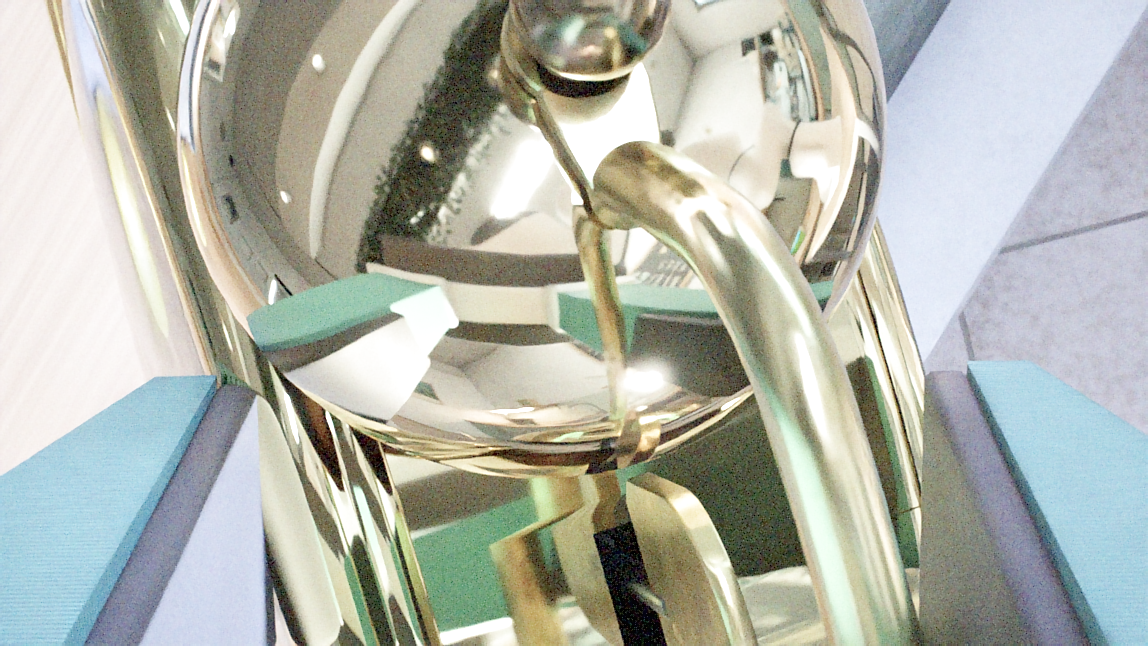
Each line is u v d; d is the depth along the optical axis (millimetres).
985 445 95
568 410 94
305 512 105
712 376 95
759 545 112
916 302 1116
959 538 94
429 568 108
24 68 366
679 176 82
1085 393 1195
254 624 103
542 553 109
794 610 113
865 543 76
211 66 95
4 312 365
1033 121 1104
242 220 94
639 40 86
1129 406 1188
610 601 110
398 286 92
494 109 91
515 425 94
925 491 105
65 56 150
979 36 1114
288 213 92
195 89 96
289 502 105
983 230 1108
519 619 109
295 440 105
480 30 92
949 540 97
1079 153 1203
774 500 112
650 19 85
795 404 76
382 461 106
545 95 90
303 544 105
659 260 92
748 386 97
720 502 111
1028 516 88
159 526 89
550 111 90
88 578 82
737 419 111
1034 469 91
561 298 92
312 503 105
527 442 95
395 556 106
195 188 96
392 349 93
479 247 91
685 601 100
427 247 91
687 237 80
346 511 105
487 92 91
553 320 92
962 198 1112
